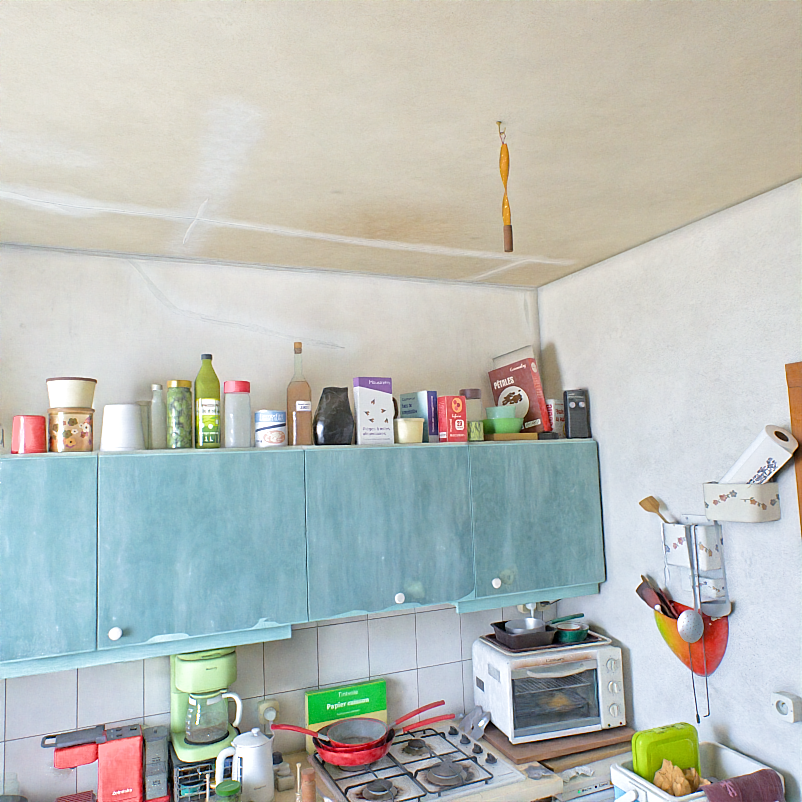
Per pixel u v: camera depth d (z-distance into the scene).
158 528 1.981
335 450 2.224
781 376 1.958
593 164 1.768
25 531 1.843
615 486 2.586
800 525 1.888
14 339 2.190
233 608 2.043
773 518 1.944
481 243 2.385
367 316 2.702
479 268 2.699
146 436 2.322
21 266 2.219
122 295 2.337
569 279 2.846
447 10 1.139
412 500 2.318
